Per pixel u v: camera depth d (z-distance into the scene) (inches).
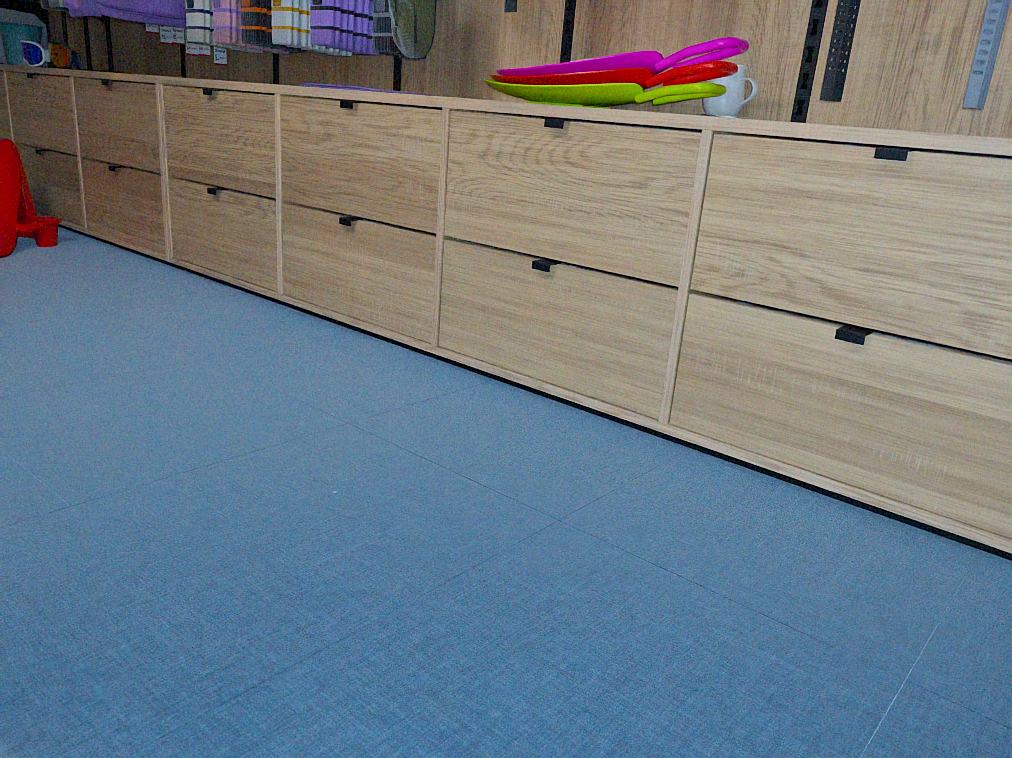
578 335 62.05
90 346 71.42
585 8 74.04
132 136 101.22
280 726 30.39
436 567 41.69
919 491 47.93
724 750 31.01
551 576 41.74
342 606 37.86
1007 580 45.04
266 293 88.41
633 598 40.41
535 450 57.19
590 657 35.72
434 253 70.47
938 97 57.16
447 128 66.33
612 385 60.92
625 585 41.48
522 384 69.42
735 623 39.05
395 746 29.89
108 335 74.88
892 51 58.46
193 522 44.06
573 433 60.82
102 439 53.26
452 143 66.52
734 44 56.71
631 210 56.81
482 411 63.73
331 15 77.21
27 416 55.85
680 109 69.99
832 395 50.17
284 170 82.14
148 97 96.76
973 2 54.69
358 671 33.65
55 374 64.08
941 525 47.32
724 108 63.25
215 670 33.02
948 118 57.02
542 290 63.46
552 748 30.41
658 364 57.91
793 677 35.51
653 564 43.68
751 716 32.93
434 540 44.26
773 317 51.63
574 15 74.98
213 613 36.59
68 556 40.01
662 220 55.39
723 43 56.52
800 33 62.32
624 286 58.46
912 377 46.90
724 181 51.94
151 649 33.94
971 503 46.20
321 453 53.87
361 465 52.59
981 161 42.51
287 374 68.45
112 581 38.31
